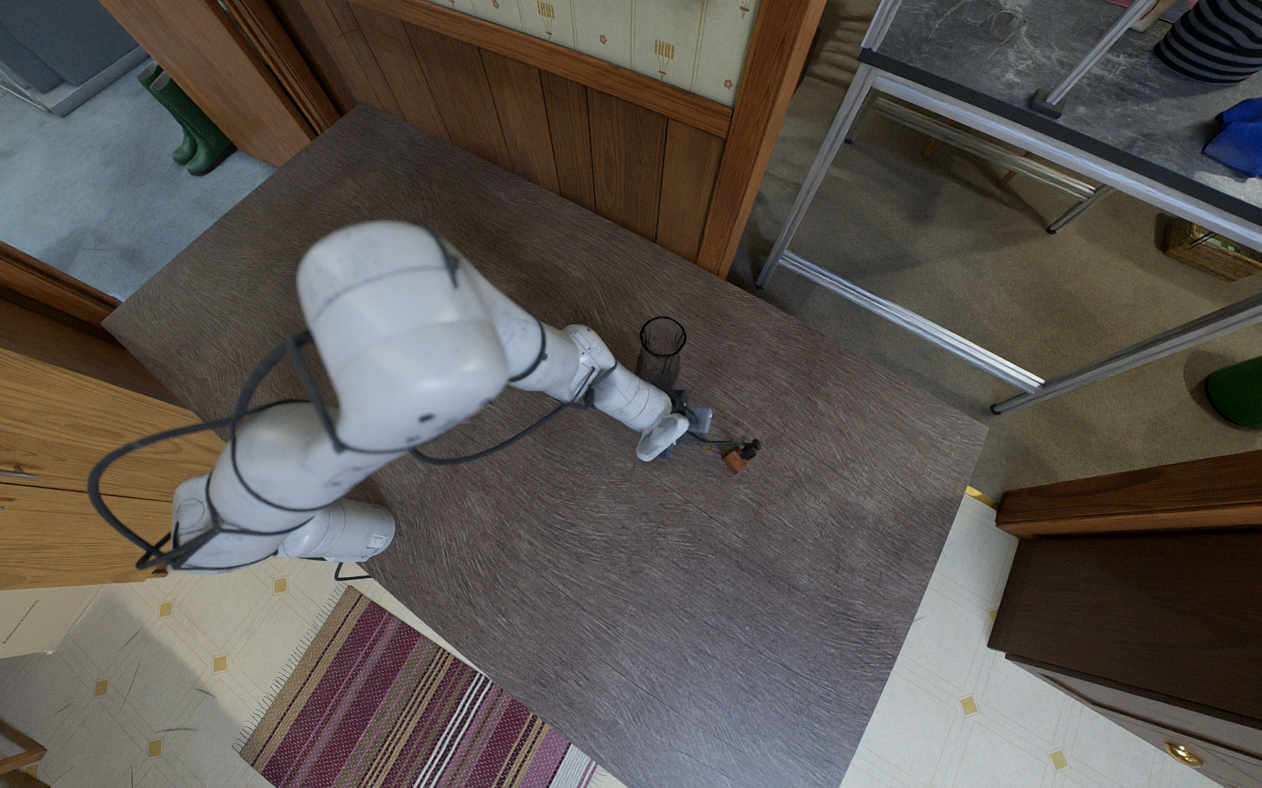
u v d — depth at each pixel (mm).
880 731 1172
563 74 830
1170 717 850
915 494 709
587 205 1177
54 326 1037
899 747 1157
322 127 1472
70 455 944
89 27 2116
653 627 650
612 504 715
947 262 1721
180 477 1216
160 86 1731
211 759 1170
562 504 716
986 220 1796
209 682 1241
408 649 1266
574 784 1142
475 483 730
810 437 747
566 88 869
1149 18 842
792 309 1651
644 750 593
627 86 778
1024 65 817
